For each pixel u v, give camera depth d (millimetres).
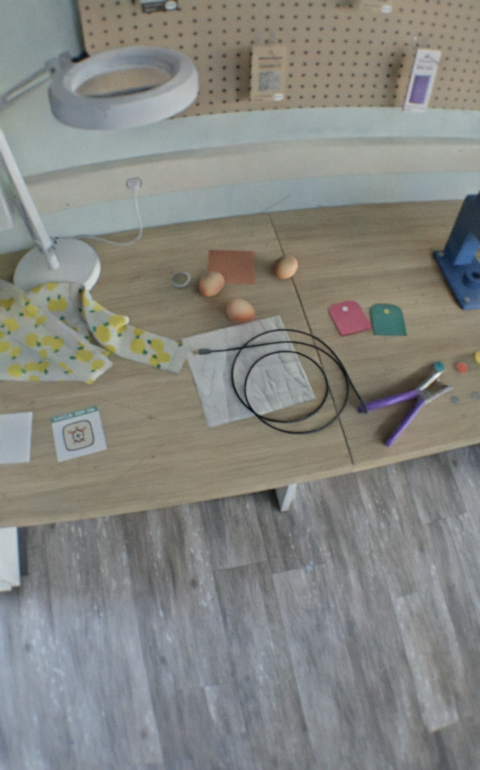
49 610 1487
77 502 828
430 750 1258
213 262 1116
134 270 1102
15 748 1225
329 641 1467
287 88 903
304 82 896
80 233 1150
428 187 1231
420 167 1121
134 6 702
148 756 1254
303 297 1070
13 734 1251
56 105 478
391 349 1007
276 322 1033
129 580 1558
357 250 1150
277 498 1722
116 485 848
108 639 1451
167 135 979
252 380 961
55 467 860
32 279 1054
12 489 834
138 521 1665
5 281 1049
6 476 846
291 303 1061
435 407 939
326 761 1255
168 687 1379
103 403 929
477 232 986
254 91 854
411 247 1163
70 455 872
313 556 1617
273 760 1259
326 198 1213
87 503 828
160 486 850
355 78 902
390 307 1059
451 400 946
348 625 1494
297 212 1213
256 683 1394
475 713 1315
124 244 1115
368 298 1074
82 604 1506
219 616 1507
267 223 1188
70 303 1032
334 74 889
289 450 890
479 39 837
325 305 1061
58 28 725
